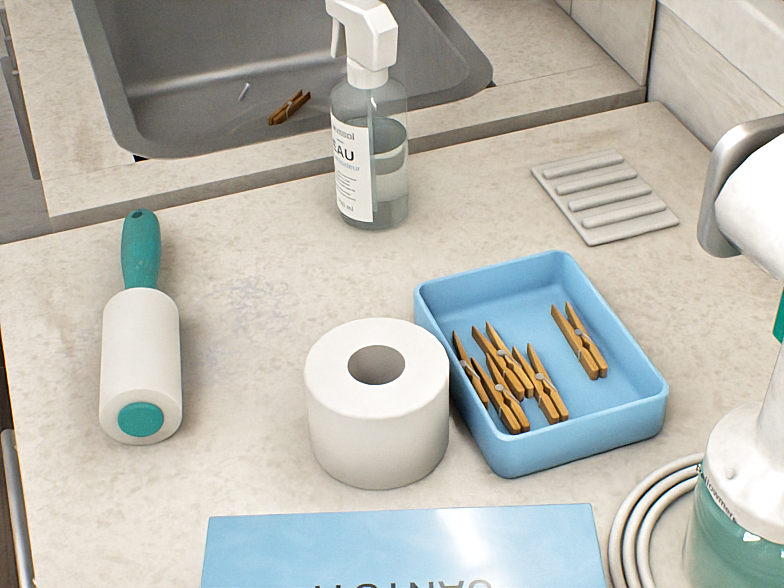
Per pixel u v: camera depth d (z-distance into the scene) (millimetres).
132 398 730
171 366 757
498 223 929
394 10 1301
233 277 886
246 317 851
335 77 1420
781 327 580
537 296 853
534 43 1149
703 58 983
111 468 744
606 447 737
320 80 1415
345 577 604
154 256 855
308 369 713
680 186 960
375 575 604
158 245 868
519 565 606
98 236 930
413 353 721
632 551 678
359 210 910
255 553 617
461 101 1070
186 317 853
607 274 877
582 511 632
